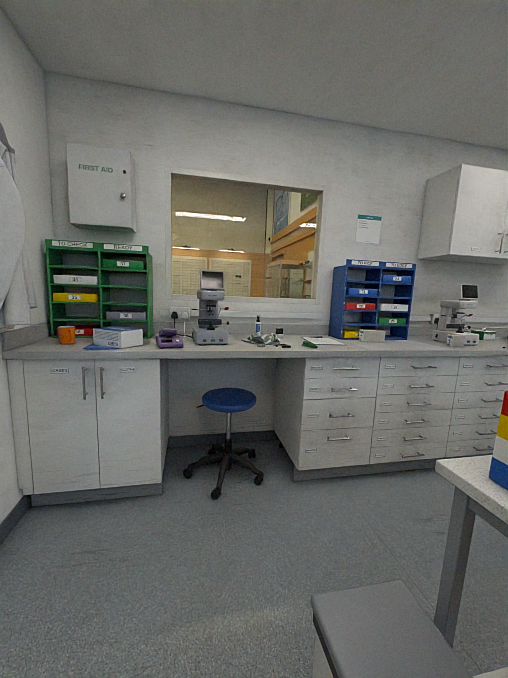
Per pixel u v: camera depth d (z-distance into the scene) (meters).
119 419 1.573
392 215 2.361
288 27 1.416
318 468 1.873
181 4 1.323
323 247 2.286
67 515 1.569
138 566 1.296
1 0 1.336
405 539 1.496
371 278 2.281
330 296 2.365
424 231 2.389
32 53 1.634
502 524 0.554
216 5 1.321
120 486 1.700
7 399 1.434
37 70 1.692
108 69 1.732
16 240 1.198
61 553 1.345
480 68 1.620
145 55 1.618
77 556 1.333
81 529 1.482
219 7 1.330
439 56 1.551
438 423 2.008
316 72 1.694
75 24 1.444
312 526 1.558
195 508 1.655
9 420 1.451
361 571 1.312
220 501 1.718
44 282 1.788
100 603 1.138
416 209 2.394
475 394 2.032
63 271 1.927
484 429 2.099
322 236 2.271
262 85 1.817
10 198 1.181
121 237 1.994
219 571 1.287
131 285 2.023
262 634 1.055
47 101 1.794
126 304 1.854
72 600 1.145
